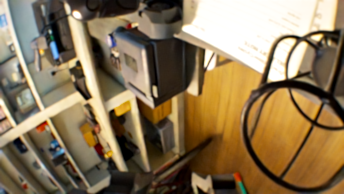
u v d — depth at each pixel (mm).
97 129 1679
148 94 569
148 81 540
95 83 1311
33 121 1410
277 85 98
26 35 1312
